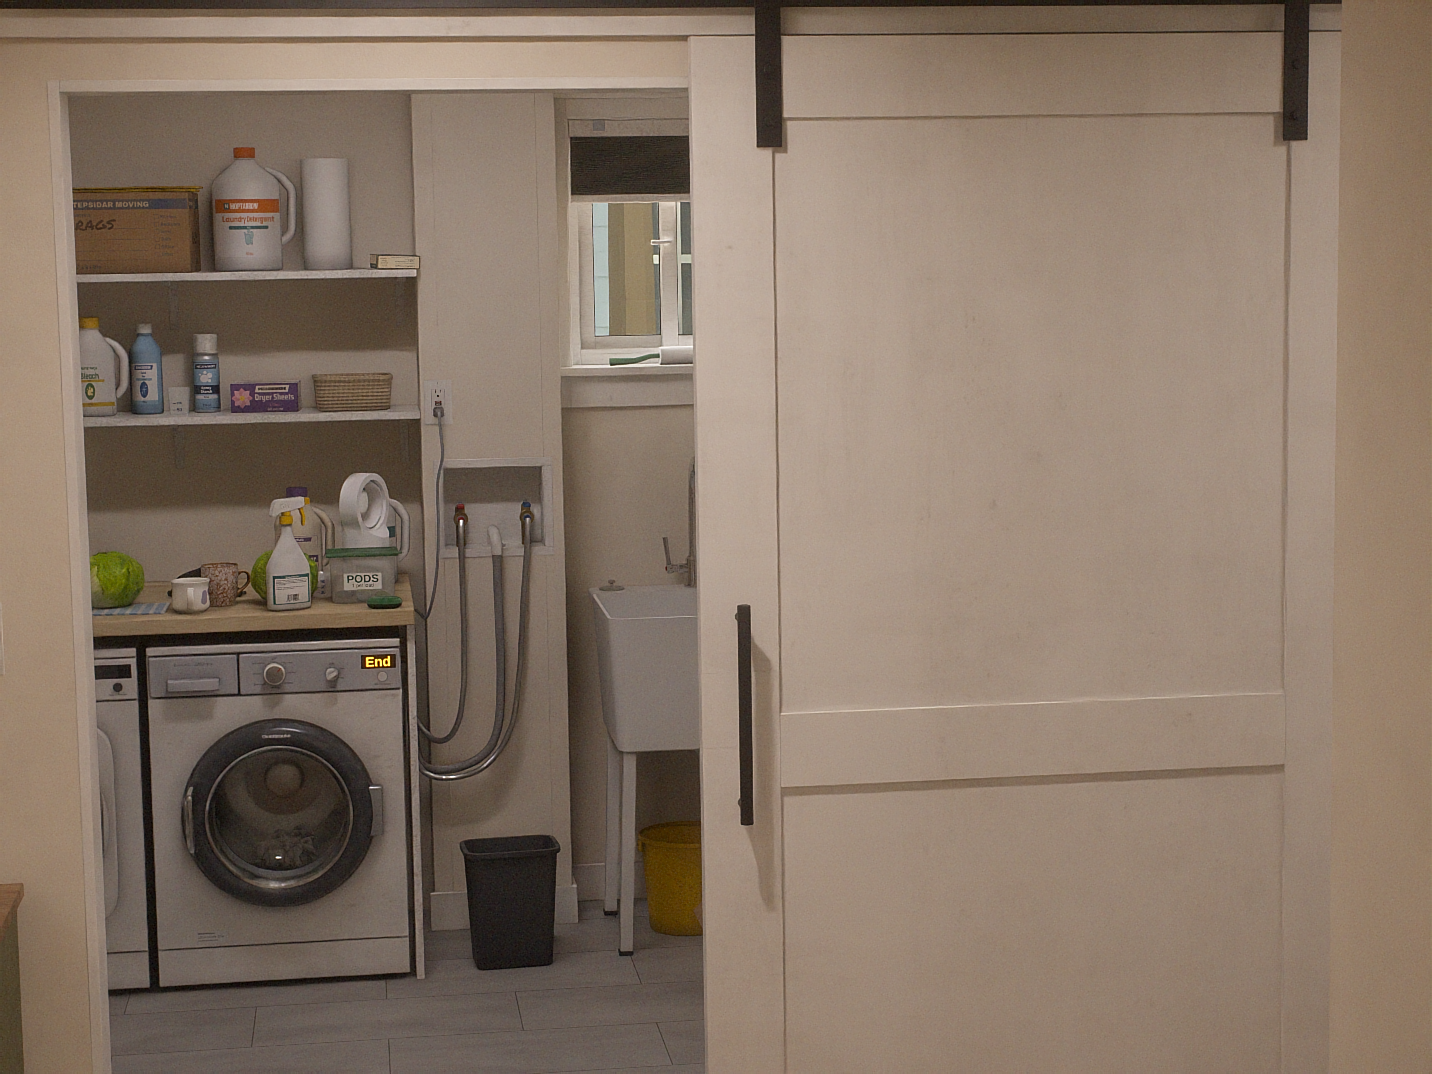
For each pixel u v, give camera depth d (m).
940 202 4.044
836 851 4.141
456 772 6.675
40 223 3.905
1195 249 4.112
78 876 4.026
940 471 4.094
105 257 6.366
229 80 3.919
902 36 3.998
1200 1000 4.259
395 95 6.672
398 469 6.783
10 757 3.990
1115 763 4.183
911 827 4.155
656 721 6.366
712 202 3.985
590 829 6.968
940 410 4.083
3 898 3.897
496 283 6.545
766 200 3.997
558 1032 5.840
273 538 6.758
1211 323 4.129
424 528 6.591
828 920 4.153
